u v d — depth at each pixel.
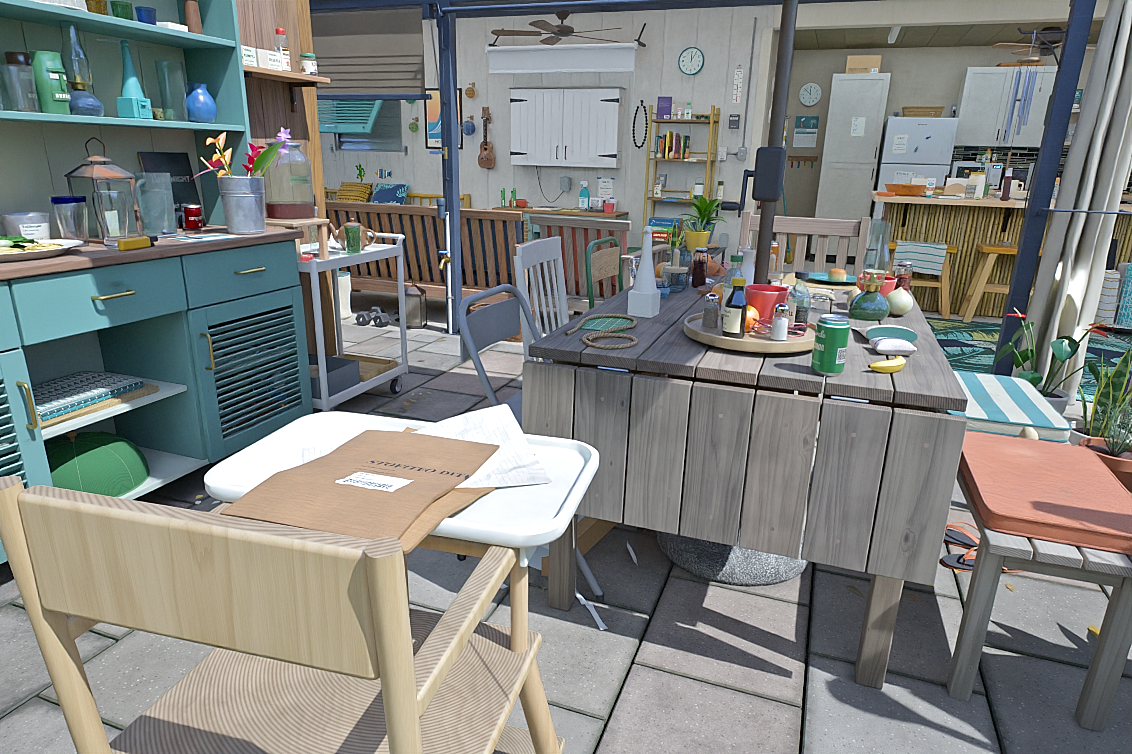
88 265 1.958
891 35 7.072
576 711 1.553
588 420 1.600
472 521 0.766
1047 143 3.314
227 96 2.642
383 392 3.553
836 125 8.063
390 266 5.048
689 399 1.508
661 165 6.840
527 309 2.204
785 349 1.575
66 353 2.385
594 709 1.554
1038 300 3.423
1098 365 4.370
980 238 5.575
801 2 6.017
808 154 8.785
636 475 1.592
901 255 5.579
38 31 2.175
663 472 1.567
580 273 4.575
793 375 1.464
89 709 0.656
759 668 1.692
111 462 2.195
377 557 0.481
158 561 0.547
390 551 0.487
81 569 0.571
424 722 0.753
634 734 1.490
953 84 8.061
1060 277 3.381
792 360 1.574
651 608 1.908
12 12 1.991
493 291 2.043
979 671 1.709
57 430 2.001
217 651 0.850
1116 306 5.115
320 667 0.538
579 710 1.552
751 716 1.546
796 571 2.056
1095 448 2.591
